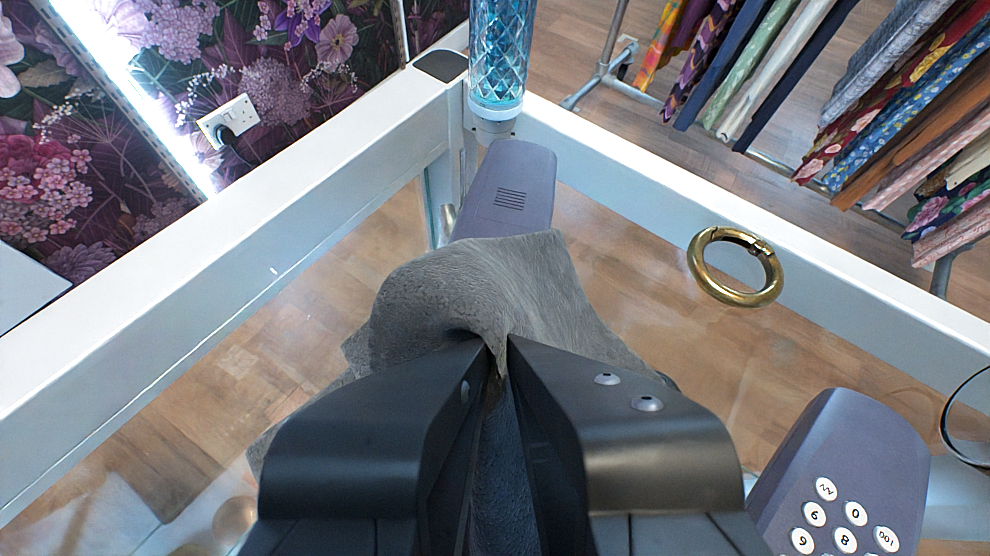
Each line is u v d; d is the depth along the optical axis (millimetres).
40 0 688
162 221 1066
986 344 209
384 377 75
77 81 789
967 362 217
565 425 57
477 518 120
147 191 998
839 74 1983
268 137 1215
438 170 360
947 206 1004
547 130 275
